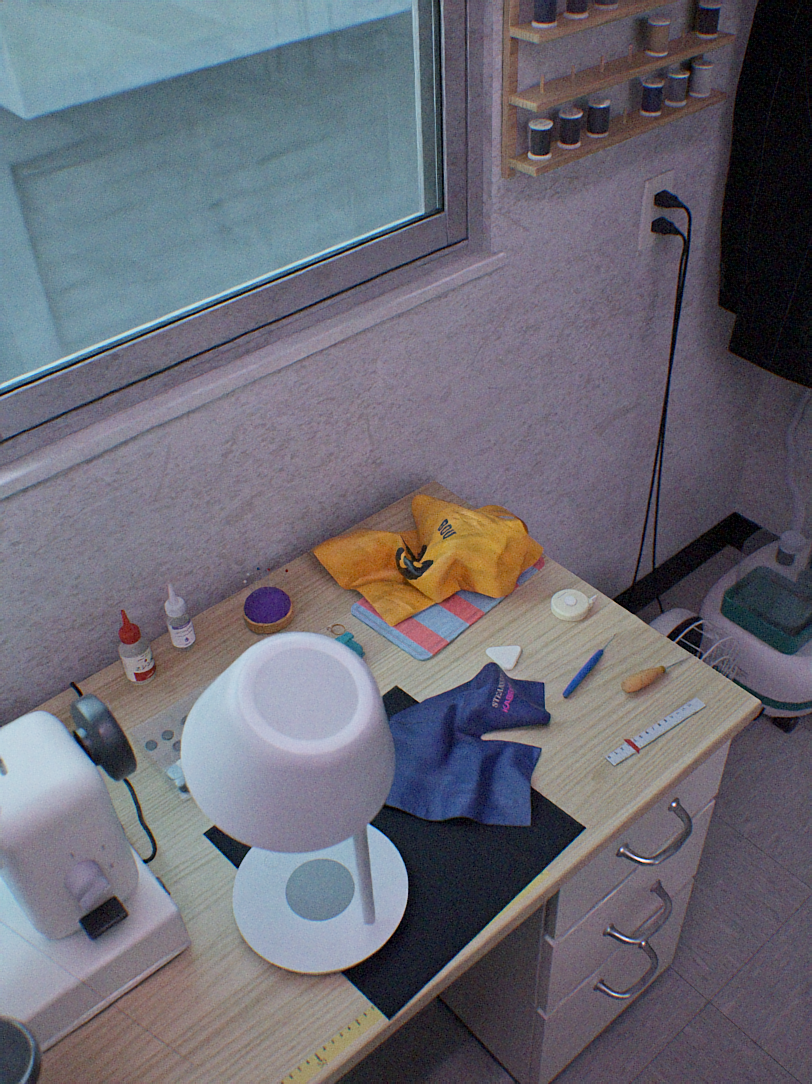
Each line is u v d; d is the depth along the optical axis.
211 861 1.191
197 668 1.411
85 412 1.268
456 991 1.705
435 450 1.720
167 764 1.294
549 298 1.722
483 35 1.385
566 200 1.631
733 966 1.857
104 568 1.383
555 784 1.251
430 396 1.646
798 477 2.417
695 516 2.488
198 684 1.390
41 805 0.926
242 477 1.467
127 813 1.243
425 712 1.307
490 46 1.386
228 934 1.123
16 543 1.273
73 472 1.278
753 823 2.073
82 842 0.966
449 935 1.113
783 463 2.433
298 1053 1.026
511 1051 1.635
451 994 1.733
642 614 2.512
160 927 1.051
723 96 1.651
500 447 1.835
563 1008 1.498
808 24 1.571
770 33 1.629
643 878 1.440
